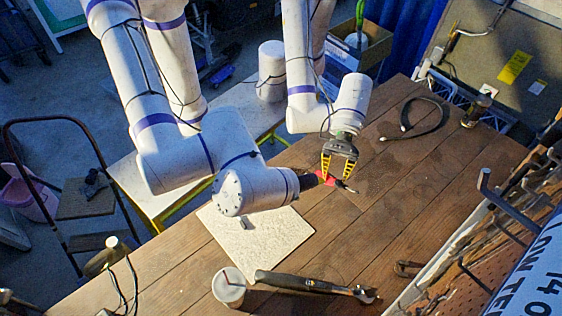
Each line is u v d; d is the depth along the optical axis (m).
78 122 1.431
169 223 2.224
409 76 2.797
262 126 1.704
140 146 0.679
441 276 0.739
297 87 1.093
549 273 0.113
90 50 3.377
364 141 1.451
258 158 0.684
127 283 1.064
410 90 1.662
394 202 1.266
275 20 3.789
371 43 2.729
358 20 2.140
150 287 1.058
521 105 1.676
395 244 1.162
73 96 2.959
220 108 0.712
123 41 0.767
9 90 2.991
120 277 1.075
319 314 1.018
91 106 2.886
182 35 1.025
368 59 2.466
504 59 1.625
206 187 2.259
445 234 1.189
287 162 1.372
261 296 1.048
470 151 1.427
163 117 0.695
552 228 0.135
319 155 1.398
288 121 1.118
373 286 1.073
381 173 1.347
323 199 1.274
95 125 2.751
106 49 0.779
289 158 1.385
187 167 0.657
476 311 0.348
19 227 2.112
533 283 0.113
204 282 1.071
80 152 2.576
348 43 2.596
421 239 1.176
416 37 2.702
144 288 1.056
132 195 1.441
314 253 1.137
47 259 2.060
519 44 1.542
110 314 0.973
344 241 1.166
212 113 0.709
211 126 0.703
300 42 1.089
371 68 2.656
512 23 1.520
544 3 1.409
